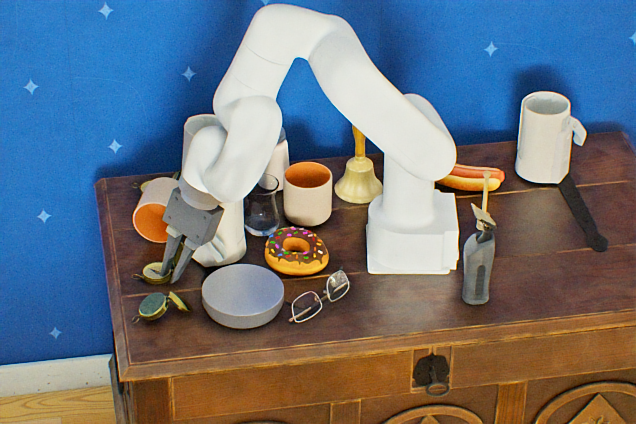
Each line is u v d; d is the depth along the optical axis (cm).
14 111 284.4
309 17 242.7
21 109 284.4
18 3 273.2
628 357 266.9
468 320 258.4
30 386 317.3
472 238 257.7
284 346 252.7
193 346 252.4
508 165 293.6
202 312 259.1
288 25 240.6
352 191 283.7
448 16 289.5
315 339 254.2
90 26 277.9
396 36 289.9
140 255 270.8
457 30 291.4
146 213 277.3
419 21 289.0
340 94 237.4
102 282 308.1
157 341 253.3
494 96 300.7
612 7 294.6
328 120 297.1
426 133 244.6
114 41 280.4
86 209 298.4
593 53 299.4
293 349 252.5
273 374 255.2
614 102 306.3
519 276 267.6
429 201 264.8
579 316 259.8
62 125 287.7
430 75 295.7
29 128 286.8
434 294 263.5
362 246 273.7
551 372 265.6
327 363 256.0
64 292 307.8
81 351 316.3
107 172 294.8
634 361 267.6
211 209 255.9
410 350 257.7
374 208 269.3
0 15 273.8
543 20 293.5
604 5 294.1
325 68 238.3
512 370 263.9
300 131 297.3
